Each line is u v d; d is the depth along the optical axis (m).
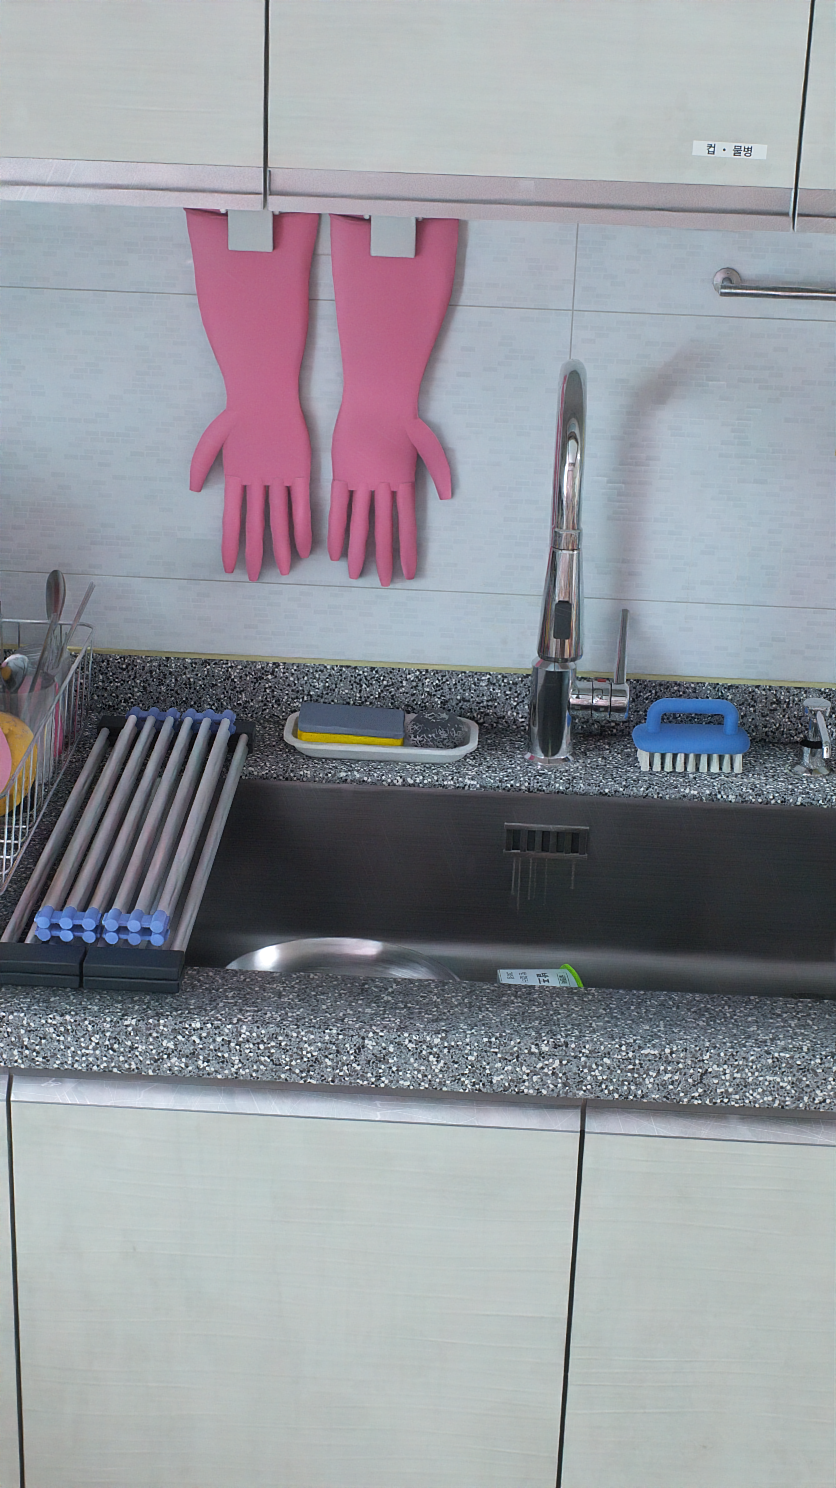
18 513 2.446
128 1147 1.950
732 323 2.334
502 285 2.332
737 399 2.362
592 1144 1.926
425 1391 2.025
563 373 2.165
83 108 1.986
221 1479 2.071
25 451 2.421
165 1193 1.965
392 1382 2.023
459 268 2.328
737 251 2.307
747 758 2.446
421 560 2.442
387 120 1.976
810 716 2.385
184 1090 1.939
